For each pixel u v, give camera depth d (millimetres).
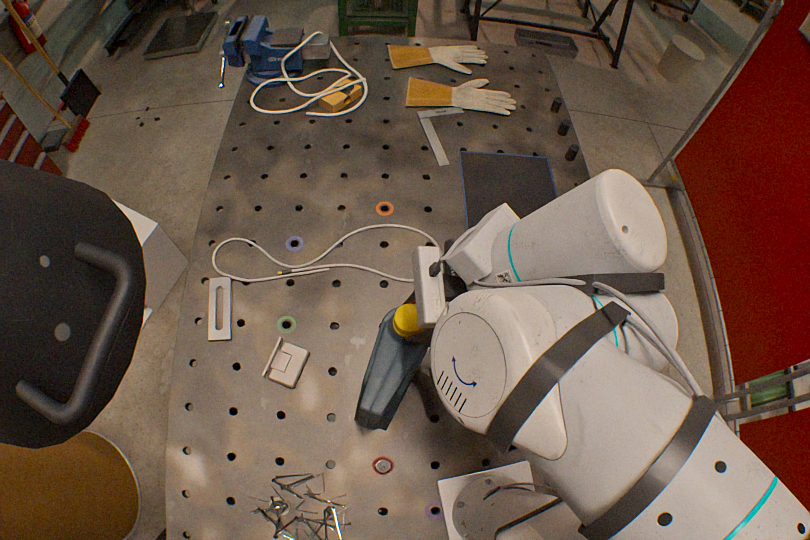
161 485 1448
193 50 2526
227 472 769
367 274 970
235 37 1055
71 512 938
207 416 817
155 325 1748
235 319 912
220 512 730
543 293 277
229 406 830
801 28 820
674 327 327
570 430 214
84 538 992
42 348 243
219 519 723
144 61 2552
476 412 262
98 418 1540
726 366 1748
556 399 224
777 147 1157
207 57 2540
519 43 2618
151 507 1399
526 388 228
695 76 2794
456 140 1148
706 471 158
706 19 3449
